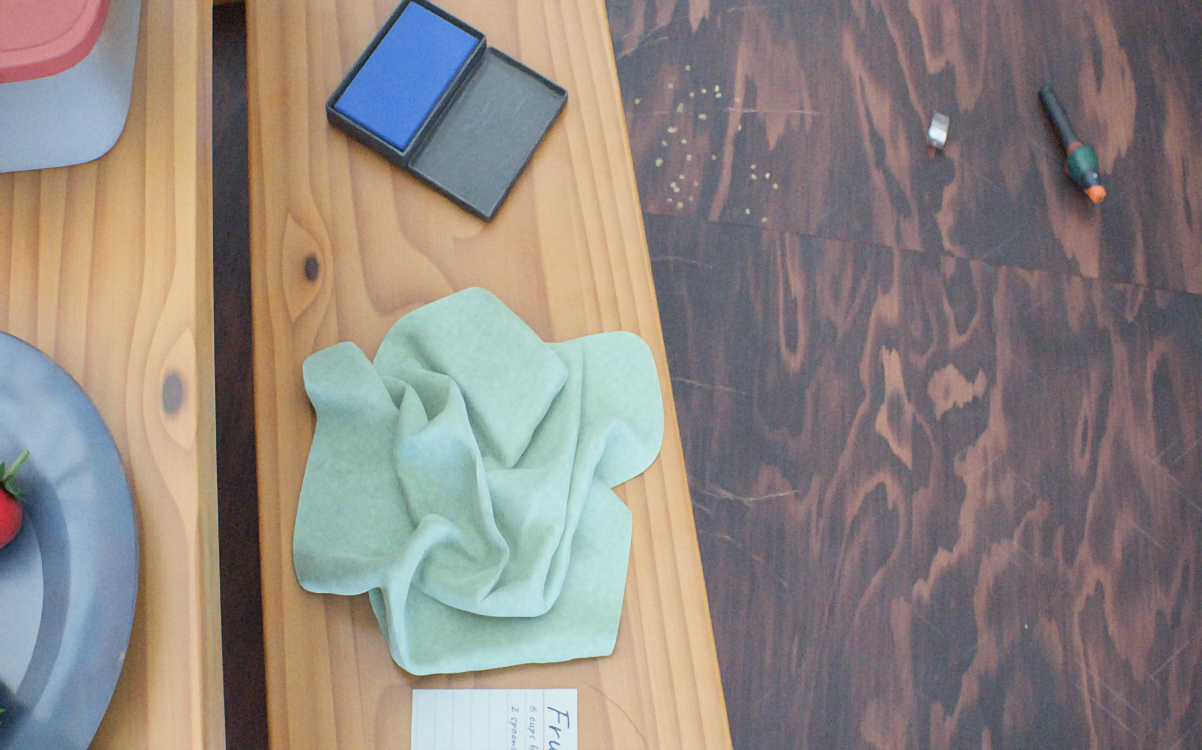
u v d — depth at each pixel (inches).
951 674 51.05
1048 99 61.58
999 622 51.98
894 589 52.33
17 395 20.22
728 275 57.63
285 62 38.72
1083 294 58.22
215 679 20.20
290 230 36.44
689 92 61.43
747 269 57.79
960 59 63.13
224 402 54.08
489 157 37.52
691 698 31.85
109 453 19.77
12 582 19.46
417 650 31.52
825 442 54.71
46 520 19.74
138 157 22.89
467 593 31.39
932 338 56.91
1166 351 57.30
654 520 33.61
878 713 50.32
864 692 50.62
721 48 62.56
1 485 19.23
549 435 33.78
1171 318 57.99
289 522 33.09
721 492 53.61
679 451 34.42
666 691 31.89
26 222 22.26
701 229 58.48
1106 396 56.24
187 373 21.28
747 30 63.08
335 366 34.08
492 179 37.23
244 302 55.96
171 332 21.56
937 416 55.44
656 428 34.55
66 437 19.96
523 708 31.48
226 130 59.41
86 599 19.03
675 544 33.38
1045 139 61.52
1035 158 61.04
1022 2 64.86
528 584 31.34
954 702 50.62
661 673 32.06
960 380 56.18
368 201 36.93
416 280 36.00
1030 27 64.24
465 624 32.09
